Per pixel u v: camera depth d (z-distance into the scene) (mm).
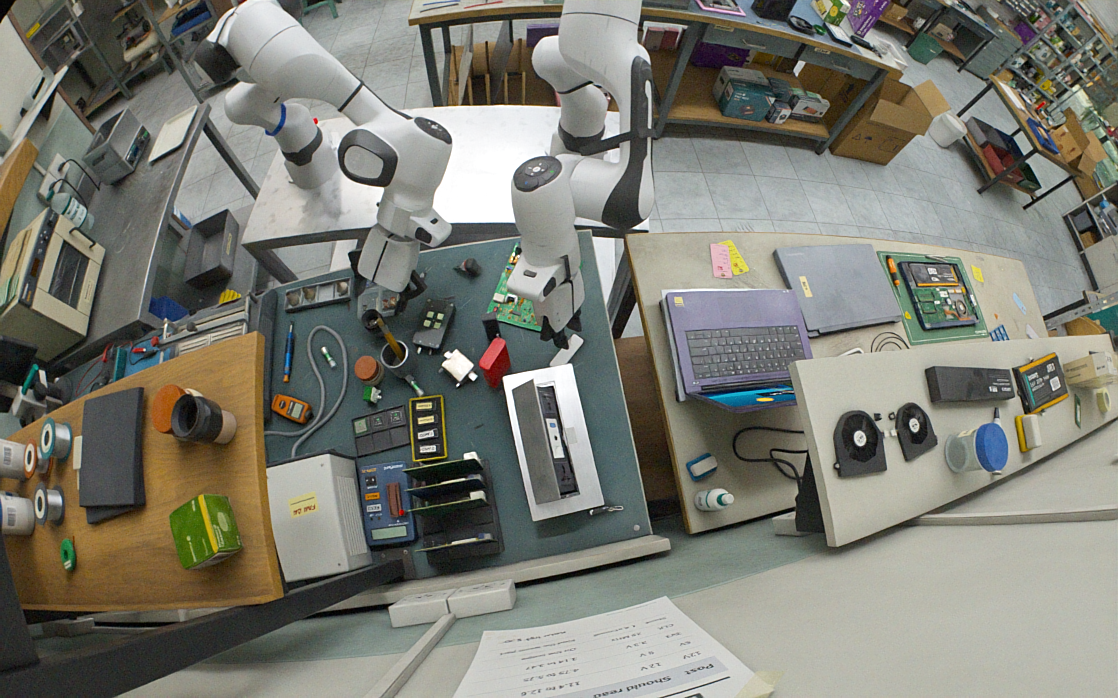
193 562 251
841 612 291
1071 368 603
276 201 857
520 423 753
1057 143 2016
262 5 276
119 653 119
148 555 265
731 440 935
